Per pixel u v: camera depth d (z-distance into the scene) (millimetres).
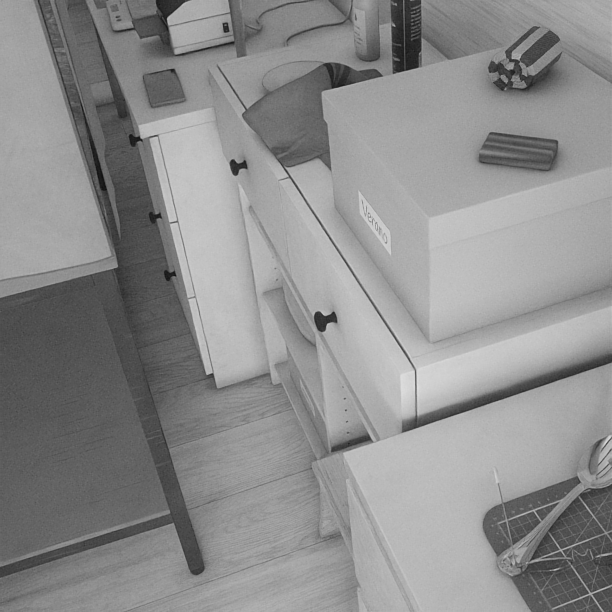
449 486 878
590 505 840
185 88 1740
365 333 1008
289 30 1921
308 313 1489
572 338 973
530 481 873
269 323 1988
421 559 815
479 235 868
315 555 1730
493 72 1010
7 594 1728
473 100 1005
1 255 1125
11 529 1572
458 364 933
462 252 875
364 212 1040
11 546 1543
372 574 963
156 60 1863
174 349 2254
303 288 1293
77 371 1887
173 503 1564
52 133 1029
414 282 934
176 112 1660
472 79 1047
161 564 1748
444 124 967
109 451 1697
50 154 1045
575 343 980
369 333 990
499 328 951
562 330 958
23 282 1171
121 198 2868
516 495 861
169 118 1647
